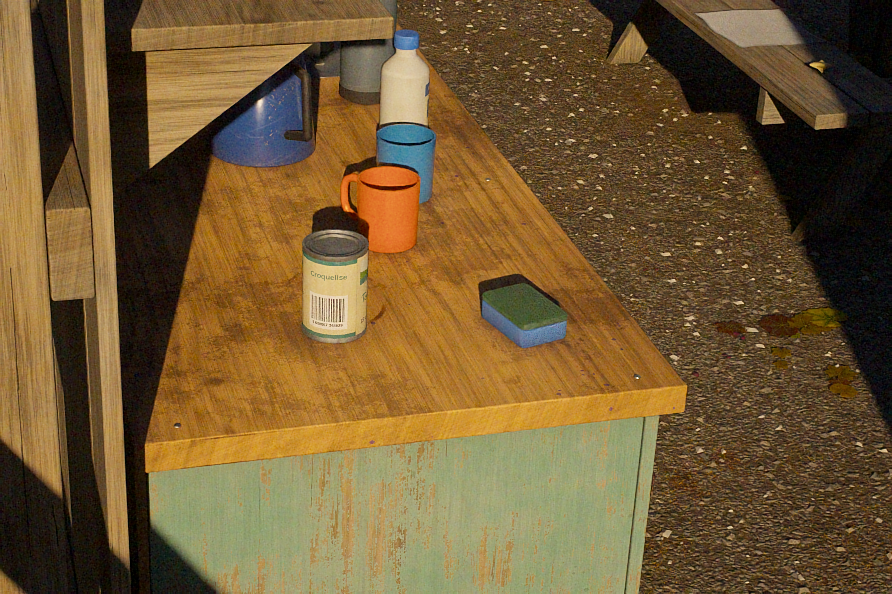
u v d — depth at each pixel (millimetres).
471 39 5663
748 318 4008
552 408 1941
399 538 1989
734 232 4424
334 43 2958
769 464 3456
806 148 4951
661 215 4497
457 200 2406
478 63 5462
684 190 4647
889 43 5014
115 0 1710
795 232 4410
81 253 1560
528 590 2077
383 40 2670
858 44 5728
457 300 2140
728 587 3089
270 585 1969
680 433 3545
